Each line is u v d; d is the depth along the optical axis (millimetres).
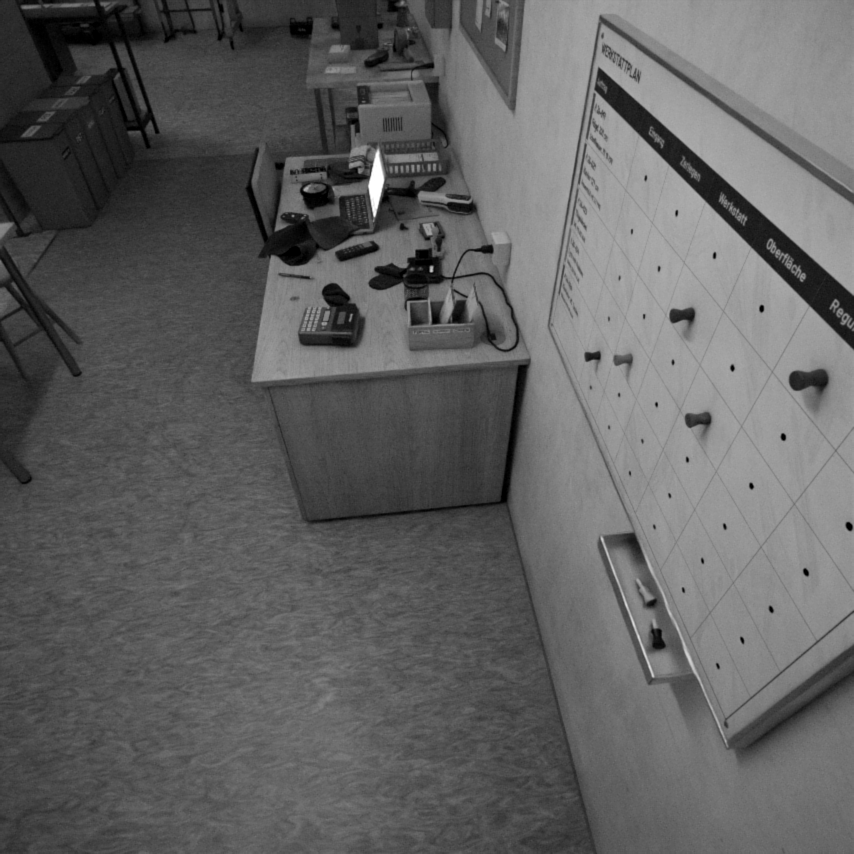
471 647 1807
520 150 1554
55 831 1489
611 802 1290
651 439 869
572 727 1559
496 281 1919
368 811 1509
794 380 517
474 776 1561
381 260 2024
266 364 1637
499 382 1709
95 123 3960
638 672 1067
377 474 1961
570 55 1126
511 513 2135
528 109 1444
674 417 793
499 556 2031
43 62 4149
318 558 2037
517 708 1680
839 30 496
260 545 2077
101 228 3777
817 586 547
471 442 1894
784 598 596
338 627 1859
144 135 4655
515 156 1611
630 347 914
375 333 1731
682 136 709
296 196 2390
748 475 638
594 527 1236
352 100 5498
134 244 3622
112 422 2525
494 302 1834
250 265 3425
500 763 1582
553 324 1312
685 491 781
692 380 737
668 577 855
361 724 1656
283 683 1739
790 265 544
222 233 3705
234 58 6589
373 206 2180
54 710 1695
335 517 2116
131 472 2325
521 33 1440
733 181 618
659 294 803
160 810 1517
